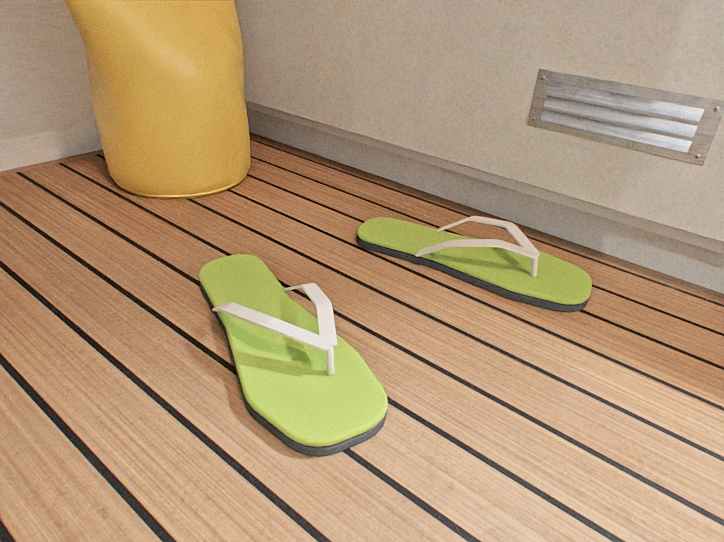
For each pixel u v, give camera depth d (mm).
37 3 716
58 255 538
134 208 644
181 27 589
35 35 728
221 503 309
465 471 339
